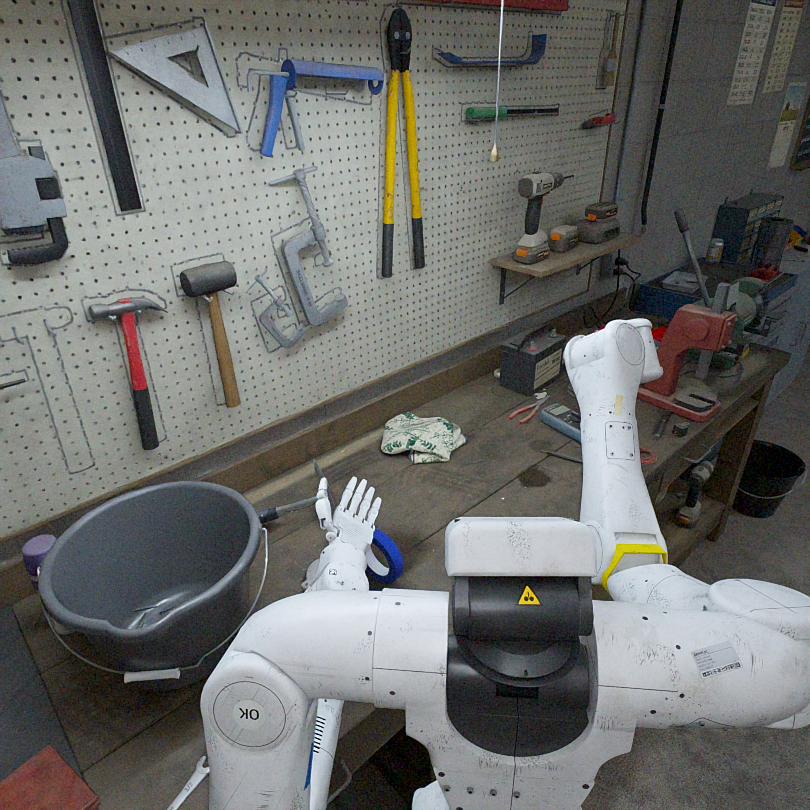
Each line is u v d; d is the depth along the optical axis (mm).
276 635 514
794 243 3362
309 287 1425
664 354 1772
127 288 1138
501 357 1905
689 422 1738
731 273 2770
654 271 2766
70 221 1029
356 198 1427
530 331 1966
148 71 1004
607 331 856
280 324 1405
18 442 1099
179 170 1124
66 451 1166
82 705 990
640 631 491
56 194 963
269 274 1337
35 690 1016
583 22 1764
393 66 1339
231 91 1138
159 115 1066
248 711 508
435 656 489
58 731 951
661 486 1733
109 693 1008
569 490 1469
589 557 489
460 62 1438
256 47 1140
